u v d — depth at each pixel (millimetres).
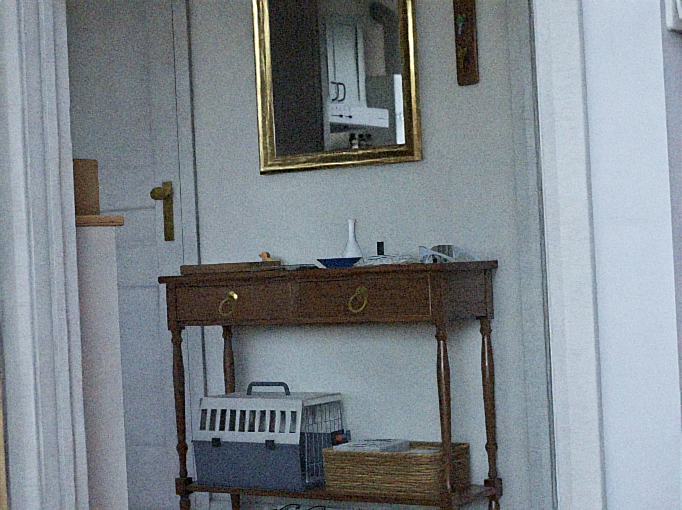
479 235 4123
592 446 1855
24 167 2445
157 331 4832
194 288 4327
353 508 4387
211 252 4680
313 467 4401
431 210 4210
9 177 2451
